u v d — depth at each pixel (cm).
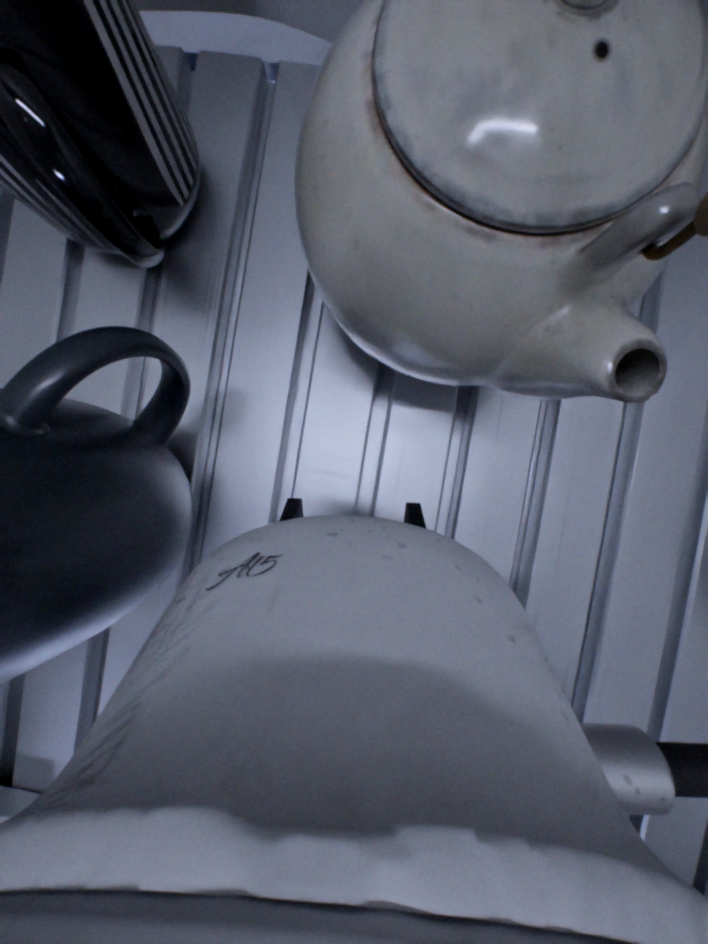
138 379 18.8
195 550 19.3
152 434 14.5
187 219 17.8
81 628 10.3
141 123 12.3
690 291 17.5
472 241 8.1
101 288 17.9
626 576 17.8
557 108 6.7
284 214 17.7
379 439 19.1
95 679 19.2
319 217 9.8
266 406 17.9
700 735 17.9
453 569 5.9
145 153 13.1
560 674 17.9
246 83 17.6
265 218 17.8
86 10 9.4
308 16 16.8
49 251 17.9
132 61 11.2
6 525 7.5
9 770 19.3
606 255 7.2
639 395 8.4
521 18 6.4
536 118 6.8
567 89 6.6
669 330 17.5
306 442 17.9
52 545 8.4
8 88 8.6
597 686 17.9
